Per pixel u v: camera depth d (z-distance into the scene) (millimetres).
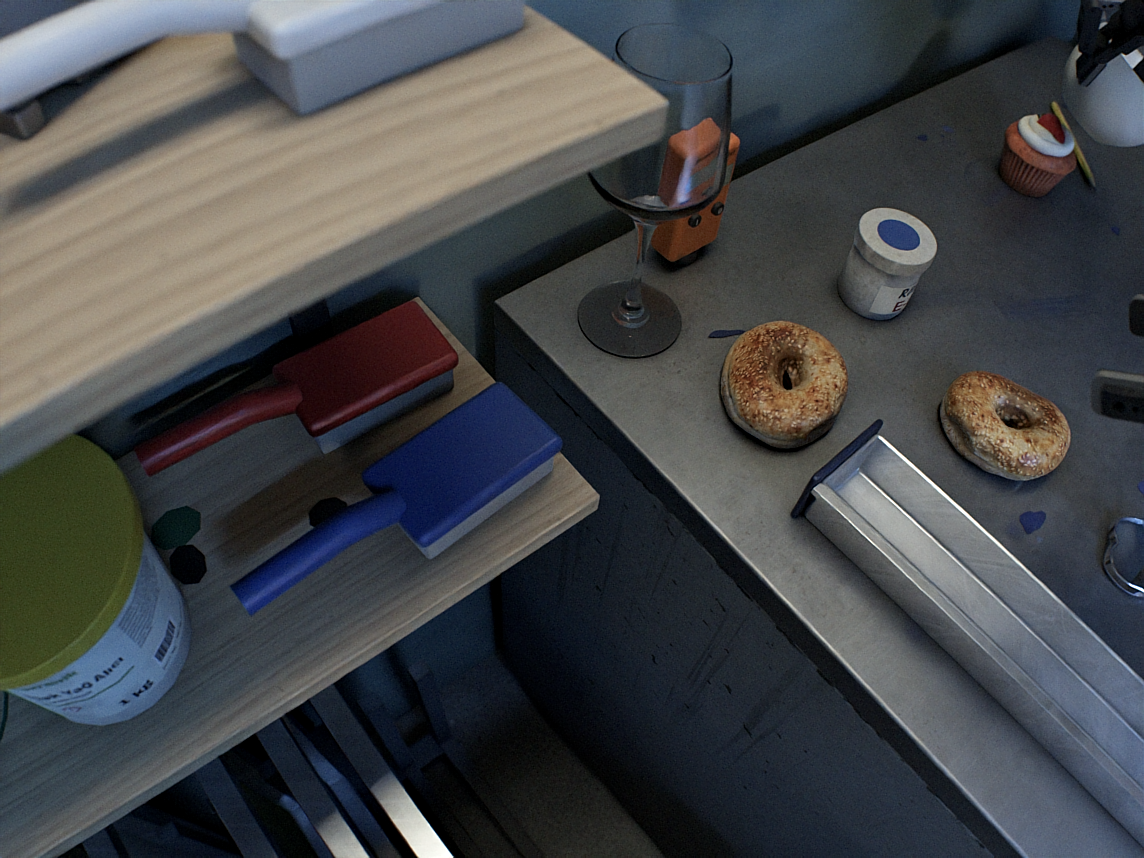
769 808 704
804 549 521
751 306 634
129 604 356
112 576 335
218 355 527
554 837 1226
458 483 468
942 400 579
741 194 708
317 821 735
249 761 926
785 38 672
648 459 553
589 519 693
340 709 797
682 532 565
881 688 471
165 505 491
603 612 789
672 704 768
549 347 601
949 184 742
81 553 339
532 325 611
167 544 476
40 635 317
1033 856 415
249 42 264
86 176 246
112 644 353
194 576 466
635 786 1065
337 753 967
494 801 1204
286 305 235
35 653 312
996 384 563
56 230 232
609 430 576
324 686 450
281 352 565
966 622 452
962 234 702
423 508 459
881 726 477
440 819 1184
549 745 1307
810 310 636
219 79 278
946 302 652
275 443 521
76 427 212
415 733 1305
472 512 467
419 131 262
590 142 269
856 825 575
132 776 400
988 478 558
